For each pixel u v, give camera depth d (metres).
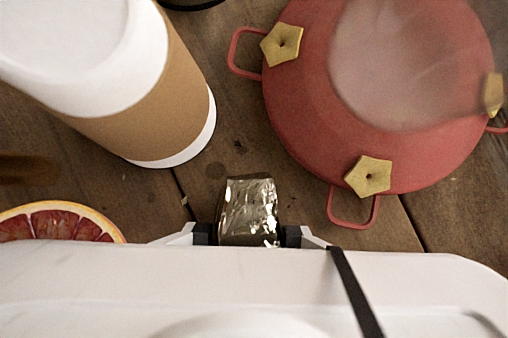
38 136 0.175
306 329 0.061
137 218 0.175
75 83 0.072
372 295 0.092
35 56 0.072
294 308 0.085
